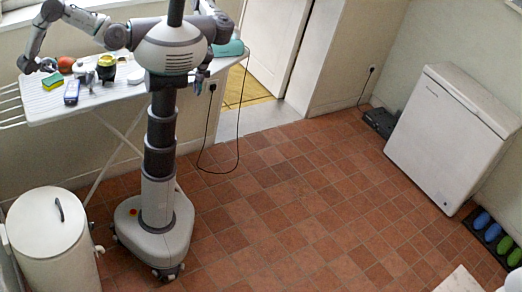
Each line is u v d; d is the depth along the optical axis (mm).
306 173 2738
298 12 2771
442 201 2728
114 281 1845
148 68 1186
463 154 2485
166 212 1755
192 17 1228
